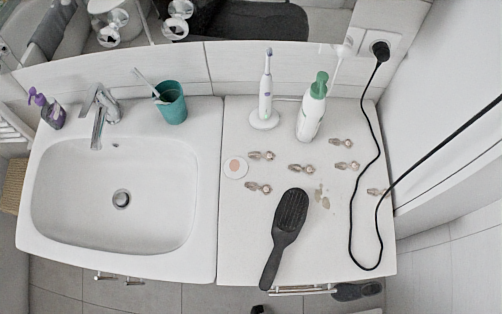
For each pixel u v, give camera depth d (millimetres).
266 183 646
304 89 720
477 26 304
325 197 632
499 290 499
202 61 622
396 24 490
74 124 709
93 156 779
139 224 734
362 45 547
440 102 446
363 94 664
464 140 377
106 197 763
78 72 619
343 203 626
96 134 611
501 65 268
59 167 747
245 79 685
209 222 610
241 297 1296
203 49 586
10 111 663
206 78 680
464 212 682
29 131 776
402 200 602
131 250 680
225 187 642
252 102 730
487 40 288
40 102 597
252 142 686
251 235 599
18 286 1105
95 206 751
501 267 518
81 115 548
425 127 506
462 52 358
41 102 600
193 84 701
